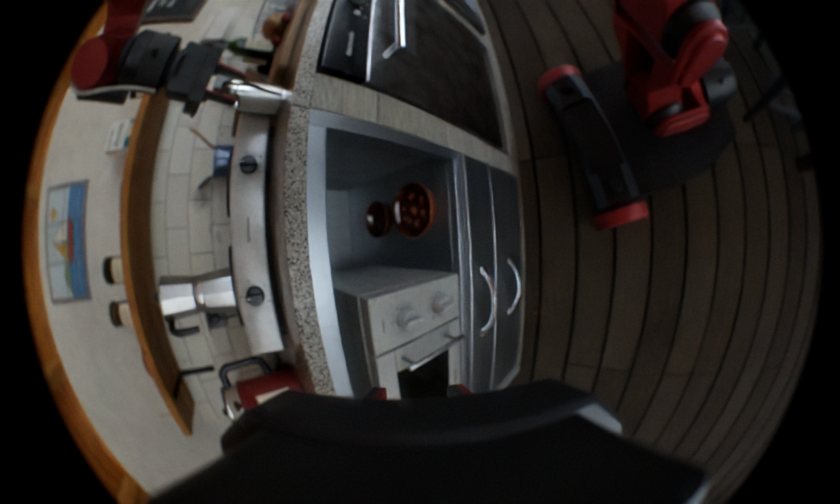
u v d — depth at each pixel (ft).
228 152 1.700
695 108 0.625
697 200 1.239
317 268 0.980
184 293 0.879
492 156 2.315
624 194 1.523
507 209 2.367
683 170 1.091
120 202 0.721
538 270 2.876
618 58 1.540
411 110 1.429
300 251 0.840
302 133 0.820
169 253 1.506
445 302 1.531
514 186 2.564
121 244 0.752
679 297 1.465
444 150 1.675
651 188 1.390
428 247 2.031
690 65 0.275
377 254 2.606
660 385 1.472
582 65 1.948
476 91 2.093
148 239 1.256
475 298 1.854
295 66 0.799
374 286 1.458
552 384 0.176
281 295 1.024
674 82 0.449
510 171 2.686
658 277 1.696
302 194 0.842
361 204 2.777
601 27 1.505
